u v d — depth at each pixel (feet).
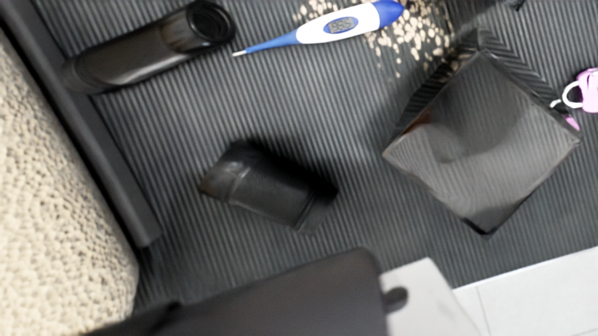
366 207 0.813
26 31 0.707
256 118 0.780
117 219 0.747
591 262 3.100
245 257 0.810
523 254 0.845
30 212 0.586
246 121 0.780
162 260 0.801
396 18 0.741
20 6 0.713
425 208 0.821
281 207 0.697
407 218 0.821
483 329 3.109
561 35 0.796
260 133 0.784
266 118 0.781
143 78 0.703
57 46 0.739
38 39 0.717
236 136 0.782
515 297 3.096
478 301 3.082
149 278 0.803
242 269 0.813
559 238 0.845
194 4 0.680
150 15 0.747
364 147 0.799
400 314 0.227
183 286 0.809
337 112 0.788
